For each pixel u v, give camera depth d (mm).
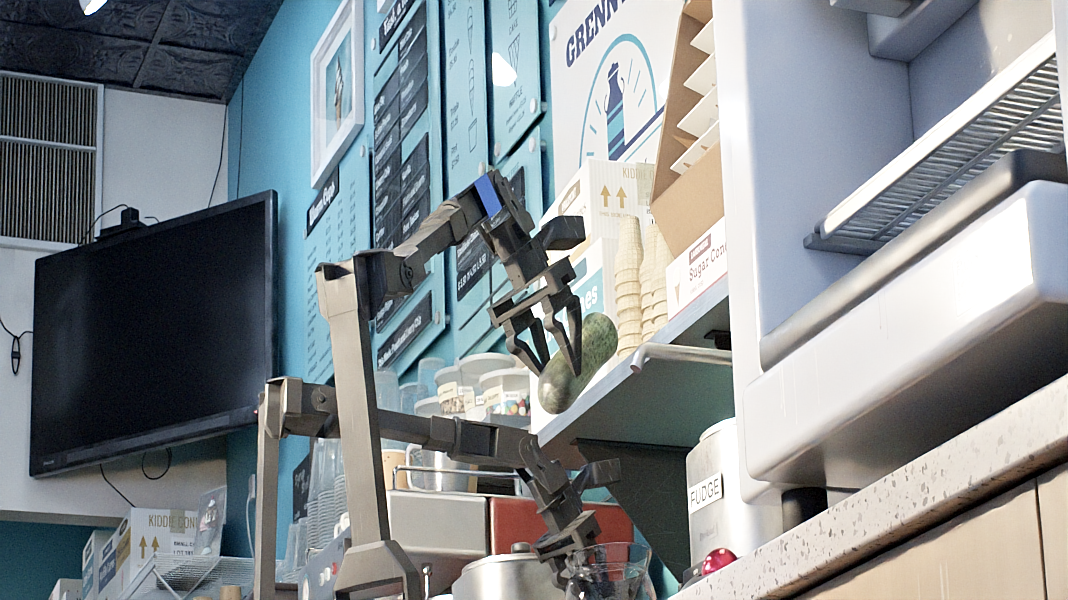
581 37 4045
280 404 2665
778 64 2003
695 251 2920
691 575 2425
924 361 1608
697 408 3252
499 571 2927
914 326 1622
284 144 6268
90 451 6280
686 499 3426
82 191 6731
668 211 2959
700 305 2870
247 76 6779
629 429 3333
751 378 1936
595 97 3961
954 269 1573
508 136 4391
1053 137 1836
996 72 1926
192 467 6673
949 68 2001
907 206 2027
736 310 1973
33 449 6392
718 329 2923
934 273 1599
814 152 1996
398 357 4980
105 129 6821
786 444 1805
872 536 1755
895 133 2042
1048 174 1527
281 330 6164
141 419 6211
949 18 1986
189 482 6658
